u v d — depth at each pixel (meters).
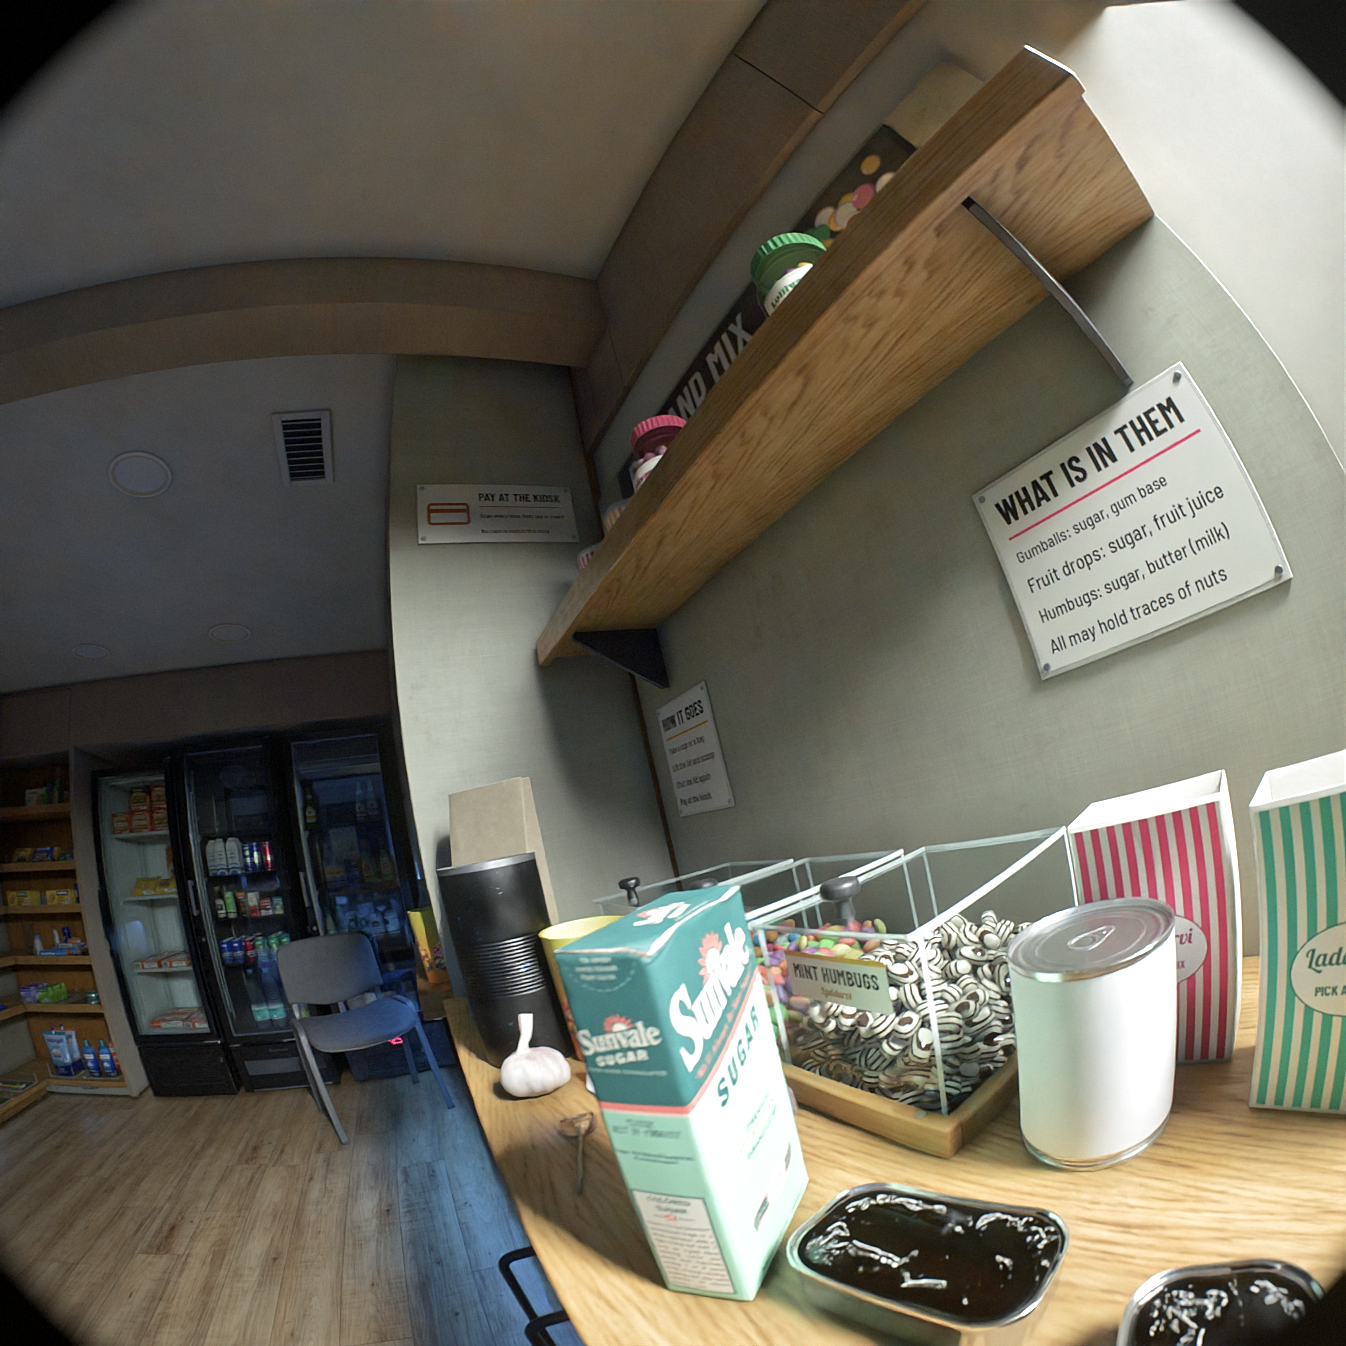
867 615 0.508
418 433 0.931
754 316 0.573
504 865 0.466
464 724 0.829
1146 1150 0.119
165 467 1.004
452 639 0.858
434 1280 0.714
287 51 0.279
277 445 1.142
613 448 1.013
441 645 0.847
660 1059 0.152
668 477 0.481
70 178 0.239
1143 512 0.266
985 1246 0.102
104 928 1.520
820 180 0.459
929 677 0.452
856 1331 0.094
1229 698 0.229
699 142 0.606
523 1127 0.305
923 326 0.323
